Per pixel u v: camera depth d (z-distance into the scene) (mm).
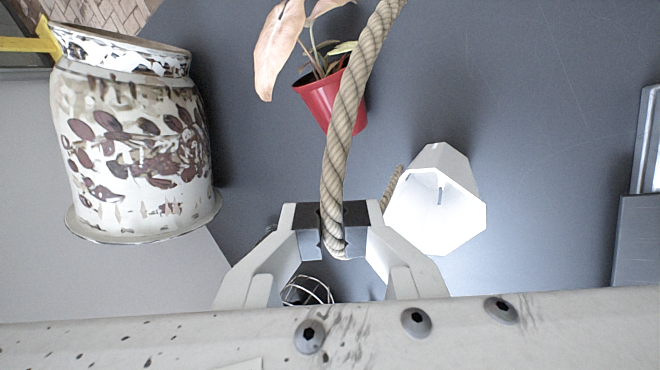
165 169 438
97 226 440
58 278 539
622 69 237
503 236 370
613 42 232
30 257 509
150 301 678
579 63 248
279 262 73
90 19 2043
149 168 419
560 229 329
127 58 357
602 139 267
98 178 400
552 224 331
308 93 297
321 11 286
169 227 488
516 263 381
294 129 459
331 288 657
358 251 86
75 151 381
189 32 466
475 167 342
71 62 349
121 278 630
